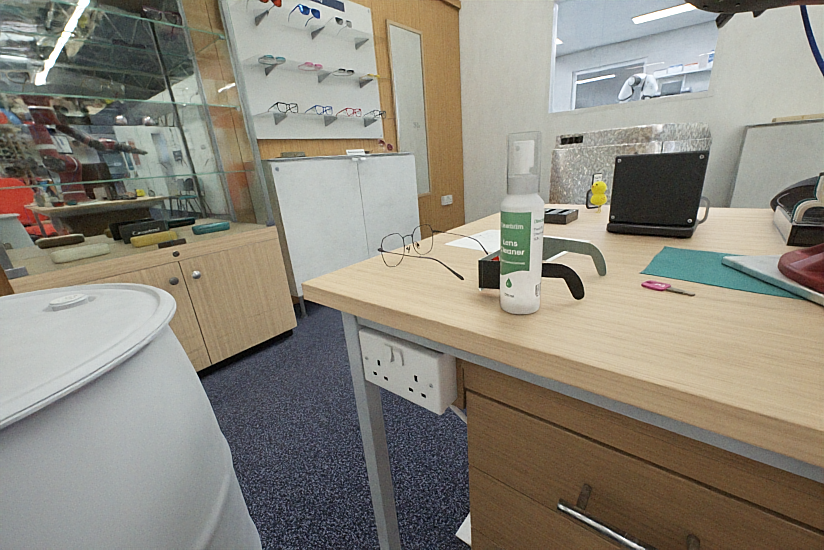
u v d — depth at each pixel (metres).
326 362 1.646
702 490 0.312
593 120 2.887
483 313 0.352
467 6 3.236
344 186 2.193
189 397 0.443
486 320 0.337
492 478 0.482
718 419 0.216
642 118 2.681
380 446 0.587
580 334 0.299
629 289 0.384
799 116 2.031
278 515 0.935
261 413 1.333
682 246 0.523
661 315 0.321
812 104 2.141
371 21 2.487
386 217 2.534
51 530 0.283
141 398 0.364
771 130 2.071
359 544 0.849
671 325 0.303
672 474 0.325
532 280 0.330
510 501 0.473
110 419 0.330
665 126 1.904
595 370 0.256
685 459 0.313
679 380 0.233
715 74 2.361
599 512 0.388
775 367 0.239
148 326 0.379
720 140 2.447
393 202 2.567
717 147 2.467
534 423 0.407
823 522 0.264
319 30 2.092
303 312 2.155
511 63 3.149
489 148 3.525
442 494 0.959
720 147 2.458
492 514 0.505
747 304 0.330
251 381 1.542
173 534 0.379
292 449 1.151
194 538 0.407
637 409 0.285
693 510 0.322
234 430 1.256
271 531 0.895
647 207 0.592
